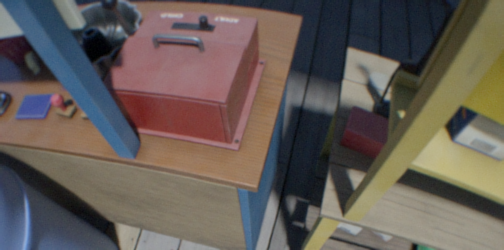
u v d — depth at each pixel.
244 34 0.598
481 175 0.420
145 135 0.734
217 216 0.978
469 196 0.714
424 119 0.333
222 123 0.629
